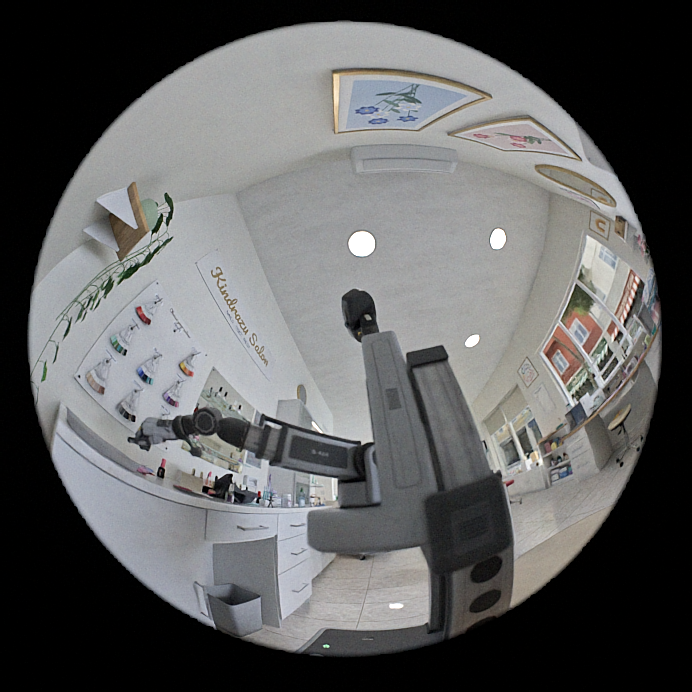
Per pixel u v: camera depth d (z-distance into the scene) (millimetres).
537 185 1008
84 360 208
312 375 3302
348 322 683
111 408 305
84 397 182
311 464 383
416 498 241
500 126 216
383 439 343
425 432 337
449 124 378
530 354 2379
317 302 2311
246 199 1409
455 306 2399
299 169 1278
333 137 622
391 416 373
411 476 273
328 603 368
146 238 518
